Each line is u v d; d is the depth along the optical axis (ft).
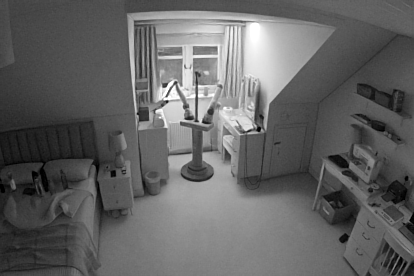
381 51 8.051
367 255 6.896
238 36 13.593
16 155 9.292
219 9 5.545
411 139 7.048
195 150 13.221
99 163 10.840
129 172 10.134
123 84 8.244
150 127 11.749
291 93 11.131
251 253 8.893
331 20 6.313
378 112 8.687
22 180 8.205
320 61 8.695
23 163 9.027
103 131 10.405
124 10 5.227
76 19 5.036
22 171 8.460
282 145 13.004
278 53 10.554
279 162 13.339
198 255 8.820
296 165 13.747
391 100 7.359
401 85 7.307
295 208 11.180
